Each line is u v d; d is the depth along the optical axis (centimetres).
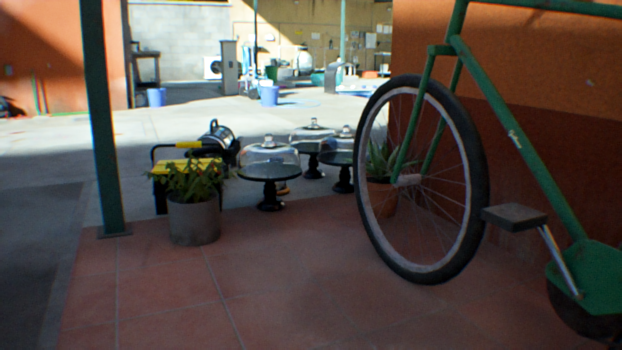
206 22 1198.3
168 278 131.5
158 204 182.9
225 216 184.6
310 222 179.5
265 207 190.7
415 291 126.6
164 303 117.8
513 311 115.3
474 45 157.4
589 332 69.9
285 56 1325.6
